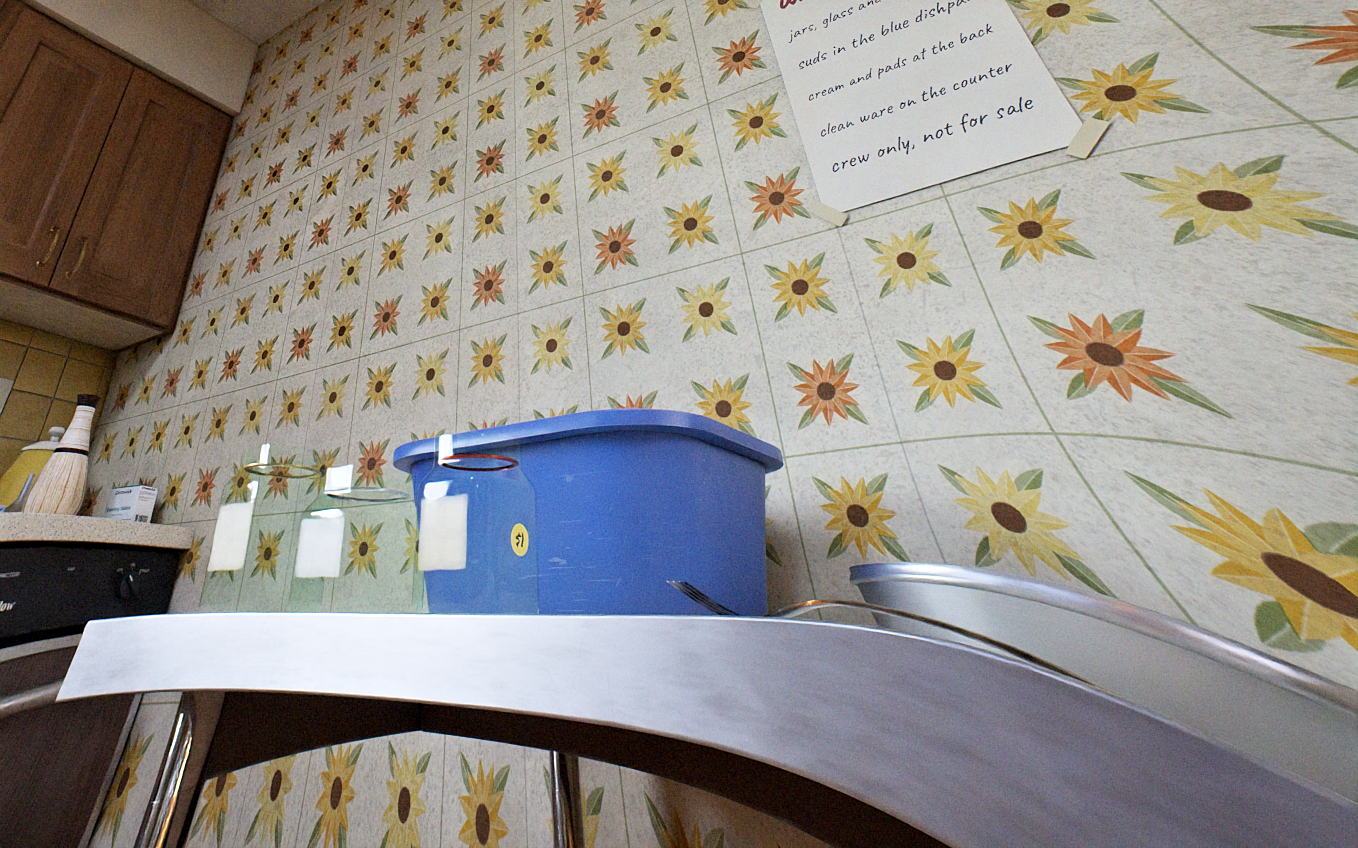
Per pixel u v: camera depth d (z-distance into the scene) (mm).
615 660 298
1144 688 463
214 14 2439
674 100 1215
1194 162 750
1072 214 780
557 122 1373
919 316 826
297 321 1606
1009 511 705
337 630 394
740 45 1183
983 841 231
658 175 1161
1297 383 668
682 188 1120
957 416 758
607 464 600
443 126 1606
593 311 1117
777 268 964
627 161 1216
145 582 1398
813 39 1096
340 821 1001
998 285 791
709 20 1252
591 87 1359
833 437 823
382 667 366
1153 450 679
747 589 627
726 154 1099
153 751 1276
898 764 241
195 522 1496
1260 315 688
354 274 1554
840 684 253
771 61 1129
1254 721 459
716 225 1053
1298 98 745
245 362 1660
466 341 1255
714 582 587
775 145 1054
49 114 1887
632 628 299
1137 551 665
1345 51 752
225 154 2291
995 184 841
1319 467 651
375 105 1842
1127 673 465
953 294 814
